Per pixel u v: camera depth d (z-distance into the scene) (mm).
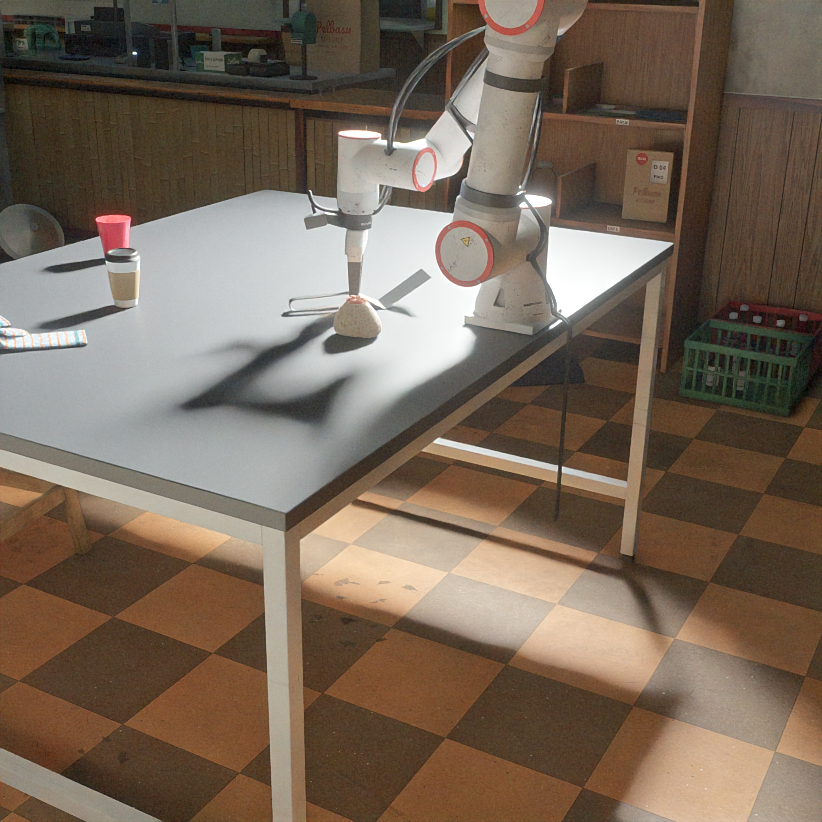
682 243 4312
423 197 5121
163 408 1746
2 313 2178
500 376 1968
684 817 2181
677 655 2682
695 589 2960
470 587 2953
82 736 2377
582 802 2215
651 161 4363
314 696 2515
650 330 2837
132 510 3324
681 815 2186
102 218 2550
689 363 4267
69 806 1898
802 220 4416
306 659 2645
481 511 3351
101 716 2439
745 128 4408
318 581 2969
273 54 7737
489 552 3125
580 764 2319
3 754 1989
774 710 2493
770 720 2460
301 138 5324
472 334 2102
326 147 5284
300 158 5363
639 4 4063
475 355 1994
